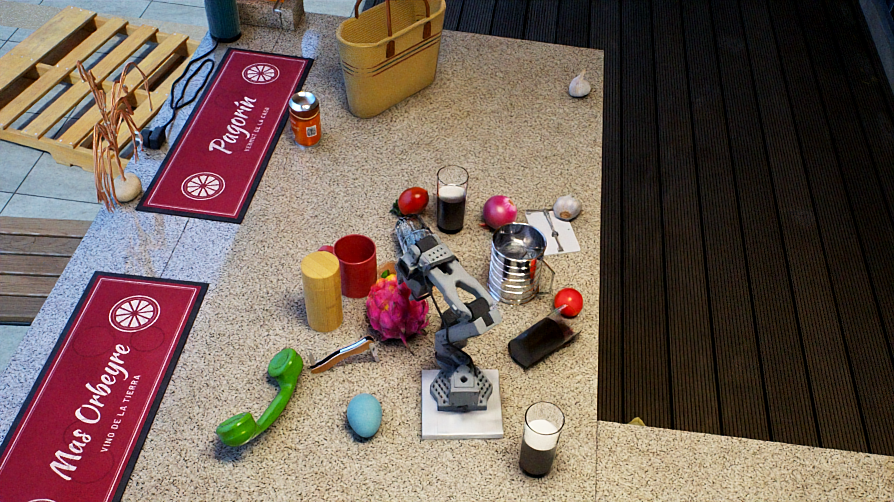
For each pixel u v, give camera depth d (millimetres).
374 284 1635
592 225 1916
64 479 1385
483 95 2200
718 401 2814
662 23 4345
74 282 1661
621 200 3444
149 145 1930
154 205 1815
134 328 1598
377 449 1484
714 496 1489
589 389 1614
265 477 1428
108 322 1601
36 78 3501
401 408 1544
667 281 3136
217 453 1448
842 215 3484
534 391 1599
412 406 1550
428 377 1576
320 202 1878
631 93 3907
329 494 1419
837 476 1541
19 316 1942
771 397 2829
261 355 1591
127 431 1454
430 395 1550
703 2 4528
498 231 1697
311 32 2312
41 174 3180
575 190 1989
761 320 3056
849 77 4183
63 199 3106
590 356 1667
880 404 2855
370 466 1461
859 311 3132
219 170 1907
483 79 2247
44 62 3598
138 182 1826
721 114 3868
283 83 2142
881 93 4116
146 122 3279
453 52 2316
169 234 1770
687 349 2932
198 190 1858
